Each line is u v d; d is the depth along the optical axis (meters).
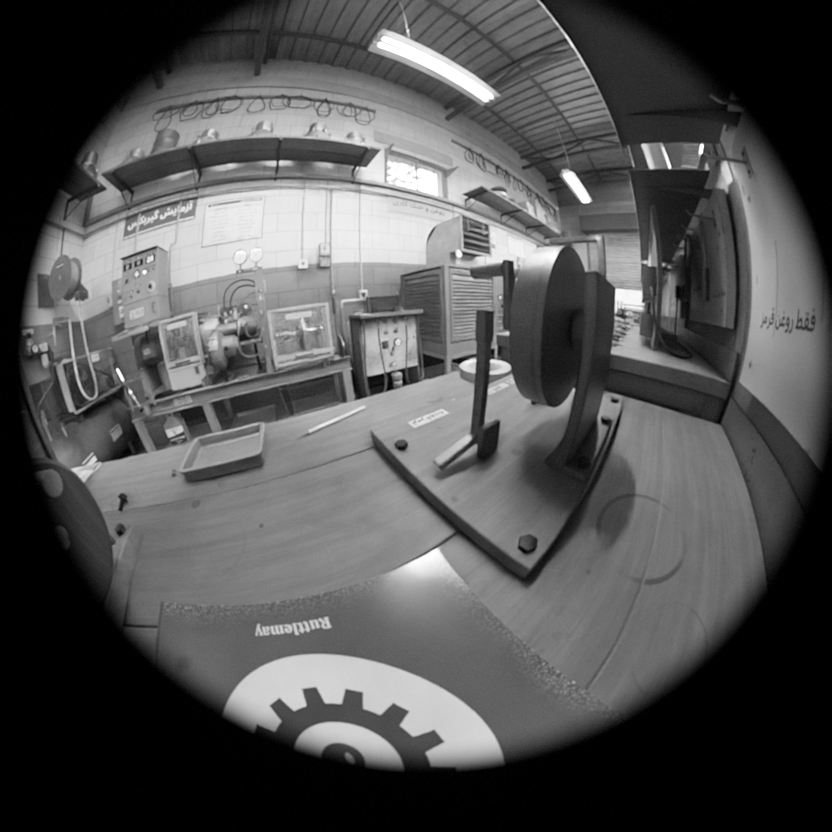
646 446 0.191
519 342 0.173
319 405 1.583
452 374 0.535
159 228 0.687
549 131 2.204
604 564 0.083
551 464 0.183
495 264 0.261
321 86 0.965
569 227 4.581
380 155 1.794
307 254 1.723
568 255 0.173
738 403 0.114
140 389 0.842
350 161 1.527
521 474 0.182
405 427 0.279
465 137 2.343
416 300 2.148
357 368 1.863
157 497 0.096
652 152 0.174
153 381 0.813
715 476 0.087
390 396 0.424
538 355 0.162
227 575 0.069
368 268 2.133
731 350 0.147
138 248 0.585
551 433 0.239
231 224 1.179
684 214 0.245
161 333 0.748
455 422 0.286
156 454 0.158
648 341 0.508
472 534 0.134
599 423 0.227
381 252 2.172
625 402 0.315
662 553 0.063
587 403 0.160
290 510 0.156
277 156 1.042
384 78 1.273
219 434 0.229
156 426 0.973
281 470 0.209
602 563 0.085
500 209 2.953
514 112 1.943
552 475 0.173
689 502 0.087
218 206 1.029
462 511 0.149
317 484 0.196
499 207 2.876
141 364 0.685
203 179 0.808
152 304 0.668
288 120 1.033
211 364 1.051
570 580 0.083
